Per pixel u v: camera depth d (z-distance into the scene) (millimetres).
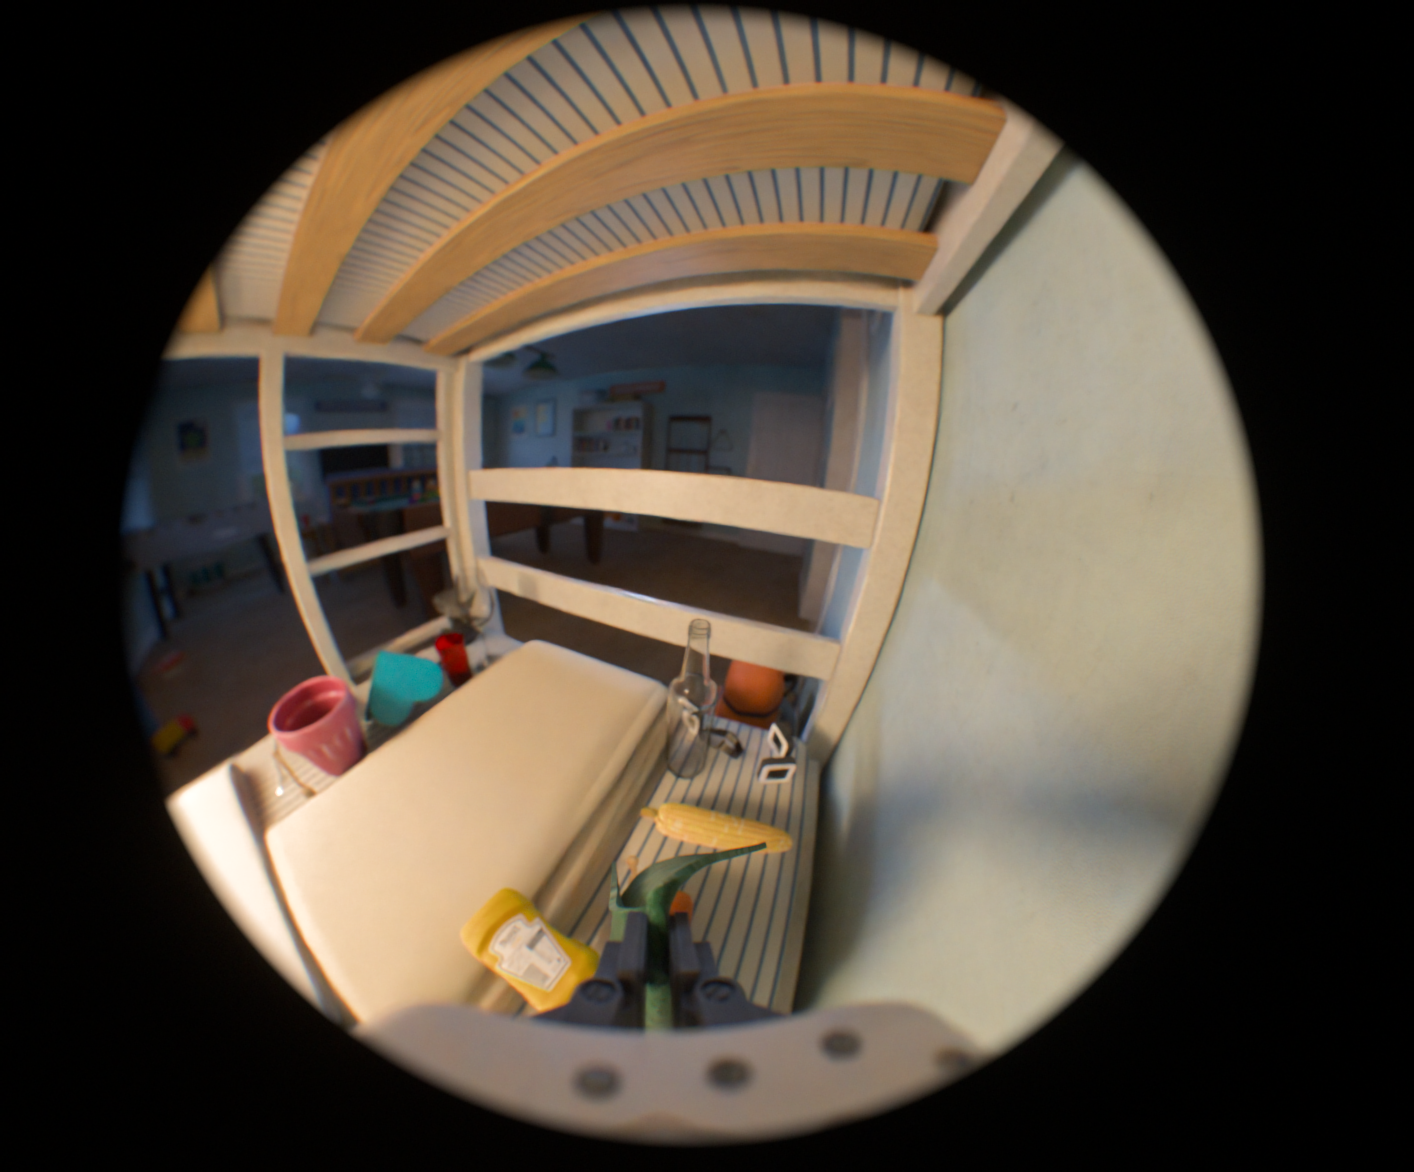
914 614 327
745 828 291
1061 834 57
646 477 476
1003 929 52
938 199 118
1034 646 123
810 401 3025
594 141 96
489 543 3266
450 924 130
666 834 297
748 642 504
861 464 780
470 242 180
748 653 511
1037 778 88
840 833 325
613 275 298
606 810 316
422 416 3605
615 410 4140
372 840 168
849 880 237
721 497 444
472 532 690
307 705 250
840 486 1695
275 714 187
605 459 4457
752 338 2537
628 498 499
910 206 126
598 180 136
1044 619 119
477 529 703
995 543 182
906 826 194
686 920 67
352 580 1883
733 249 239
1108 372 58
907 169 83
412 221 126
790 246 219
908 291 243
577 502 540
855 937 162
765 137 90
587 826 290
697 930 199
